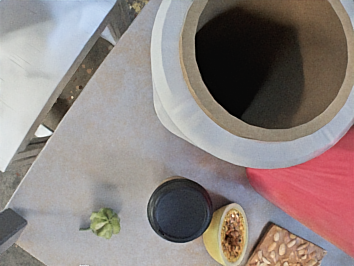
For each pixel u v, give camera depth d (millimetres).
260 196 456
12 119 599
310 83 177
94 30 605
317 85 168
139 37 439
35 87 601
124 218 444
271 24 199
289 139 140
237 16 204
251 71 289
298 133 141
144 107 442
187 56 136
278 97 222
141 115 442
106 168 440
